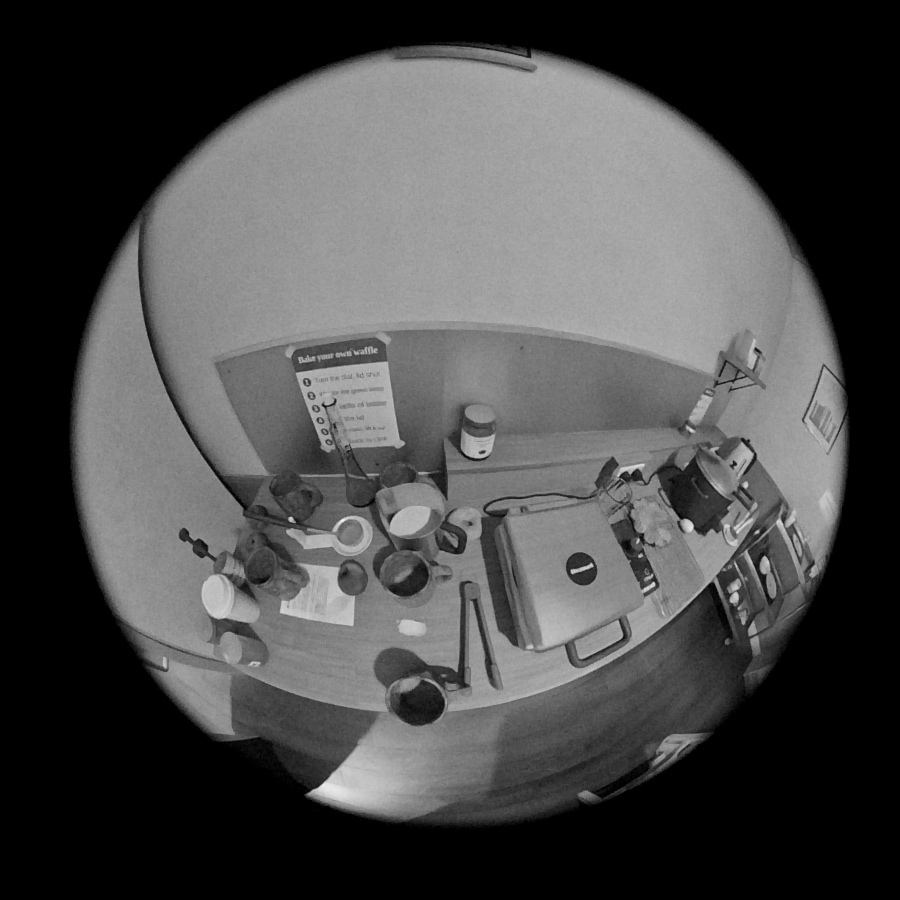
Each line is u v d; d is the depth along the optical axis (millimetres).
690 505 454
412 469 508
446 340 407
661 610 290
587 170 186
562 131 127
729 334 409
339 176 176
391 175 198
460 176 214
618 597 266
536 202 248
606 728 325
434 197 237
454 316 382
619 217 247
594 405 555
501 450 534
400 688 222
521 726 471
